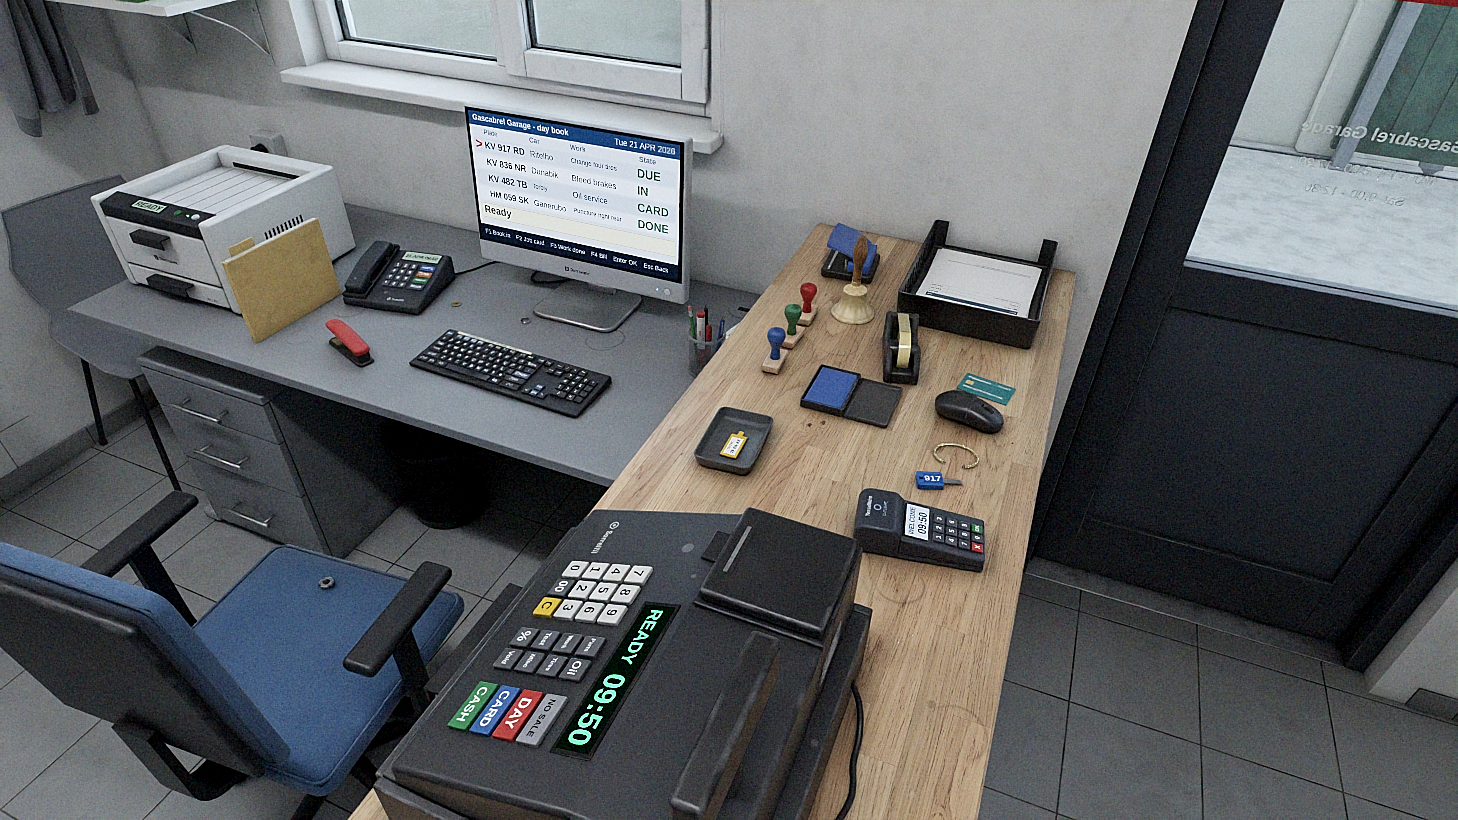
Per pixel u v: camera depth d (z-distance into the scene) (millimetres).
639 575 823
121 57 2467
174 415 2128
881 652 963
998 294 1615
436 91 2055
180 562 2294
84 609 992
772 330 1379
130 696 1146
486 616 902
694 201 1986
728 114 1826
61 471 2578
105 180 2419
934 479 1189
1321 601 2088
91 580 1002
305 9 2165
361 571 1696
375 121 2230
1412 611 1928
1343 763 1884
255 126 2419
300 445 2065
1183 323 1842
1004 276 1675
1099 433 2064
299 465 2078
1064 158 1607
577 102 2004
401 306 1943
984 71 1574
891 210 1806
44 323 2456
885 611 1011
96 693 1198
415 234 2290
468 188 2237
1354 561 1990
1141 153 1548
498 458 2670
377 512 2400
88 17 2356
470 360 1773
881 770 848
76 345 2306
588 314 1947
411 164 2268
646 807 619
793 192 1872
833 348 1473
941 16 1548
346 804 1768
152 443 2694
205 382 1970
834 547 809
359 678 1488
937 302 1492
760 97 1775
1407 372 1716
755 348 1468
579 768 647
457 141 2161
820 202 1861
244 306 1789
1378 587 2004
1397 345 1681
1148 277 1800
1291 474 1944
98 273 2468
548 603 829
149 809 1747
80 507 2455
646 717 679
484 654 798
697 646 735
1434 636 1876
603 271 1873
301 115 2323
